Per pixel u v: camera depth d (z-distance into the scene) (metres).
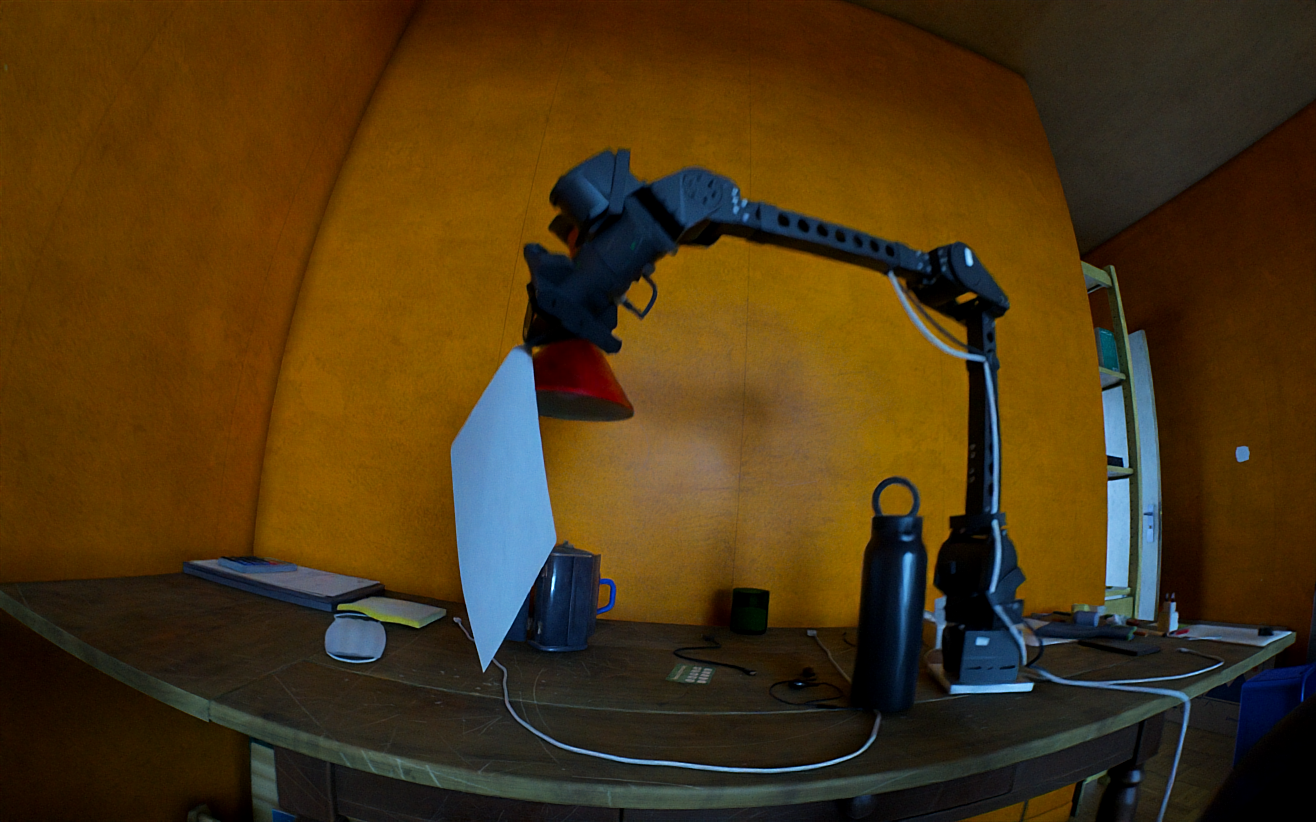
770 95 1.287
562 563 0.709
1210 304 1.675
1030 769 0.446
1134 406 1.417
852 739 0.419
